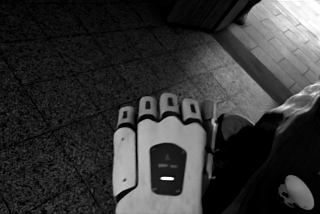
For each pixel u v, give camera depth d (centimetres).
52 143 129.9
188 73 218.3
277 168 77.2
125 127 21.9
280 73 301.5
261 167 74.2
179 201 18.2
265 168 74.7
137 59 197.0
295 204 65.5
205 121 25.4
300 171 81.6
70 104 147.2
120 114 24.4
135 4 238.9
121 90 171.4
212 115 25.9
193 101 26.5
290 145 87.2
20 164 118.3
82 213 118.6
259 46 317.3
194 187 19.0
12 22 161.0
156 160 19.8
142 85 183.6
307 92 126.3
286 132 90.6
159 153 20.2
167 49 223.4
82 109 149.0
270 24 376.5
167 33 237.6
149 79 190.7
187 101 26.2
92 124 146.5
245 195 65.4
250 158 79.4
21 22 164.2
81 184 125.3
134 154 20.1
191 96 202.8
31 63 150.7
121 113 24.4
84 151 135.2
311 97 117.8
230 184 68.5
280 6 444.6
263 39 334.9
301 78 319.8
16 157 119.1
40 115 135.3
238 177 70.8
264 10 397.8
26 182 115.4
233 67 259.8
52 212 113.5
